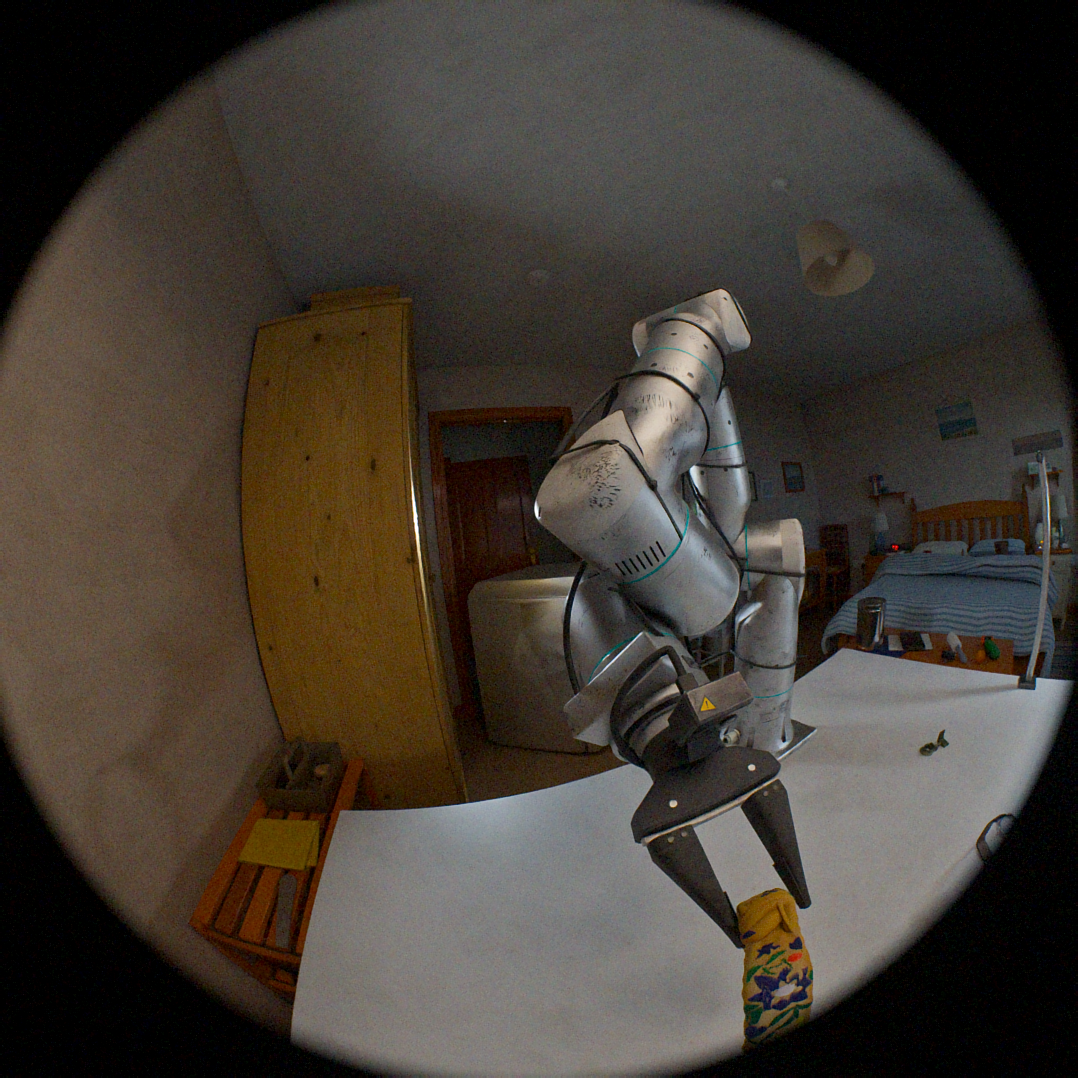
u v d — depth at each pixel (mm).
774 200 737
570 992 121
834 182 487
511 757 1674
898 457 2117
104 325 209
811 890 154
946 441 1501
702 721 163
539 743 1688
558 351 2268
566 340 2120
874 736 364
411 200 844
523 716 1718
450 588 2235
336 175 618
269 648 863
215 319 617
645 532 259
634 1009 82
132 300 263
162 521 493
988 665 383
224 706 608
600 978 137
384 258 1131
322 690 899
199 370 597
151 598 428
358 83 278
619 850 354
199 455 649
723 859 278
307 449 925
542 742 1682
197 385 601
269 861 348
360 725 920
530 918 245
